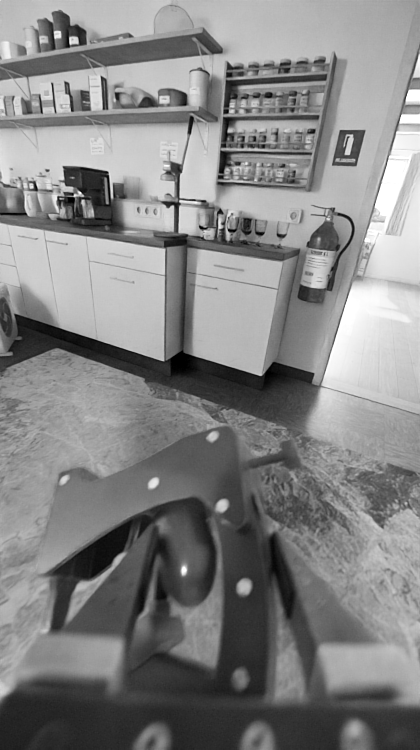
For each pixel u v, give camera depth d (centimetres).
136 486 15.7
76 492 17.1
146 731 5.8
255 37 157.6
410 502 39.2
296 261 190.8
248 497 13.4
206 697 10.4
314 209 178.5
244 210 196.2
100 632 8.6
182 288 196.7
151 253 173.4
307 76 149.6
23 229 211.9
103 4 182.6
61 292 220.7
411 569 31.5
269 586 11.9
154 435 46.5
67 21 184.9
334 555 32.3
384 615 27.6
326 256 171.6
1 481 36.9
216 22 162.1
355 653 8.2
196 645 24.6
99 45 171.5
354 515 36.9
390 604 28.4
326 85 146.4
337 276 187.7
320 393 213.4
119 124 209.4
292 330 214.8
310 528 34.9
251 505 13.4
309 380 223.8
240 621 11.3
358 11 137.1
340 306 193.5
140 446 44.2
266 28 154.1
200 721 6.1
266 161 178.5
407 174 555.4
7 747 5.5
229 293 183.0
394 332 345.7
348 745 5.8
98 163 228.9
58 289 220.8
